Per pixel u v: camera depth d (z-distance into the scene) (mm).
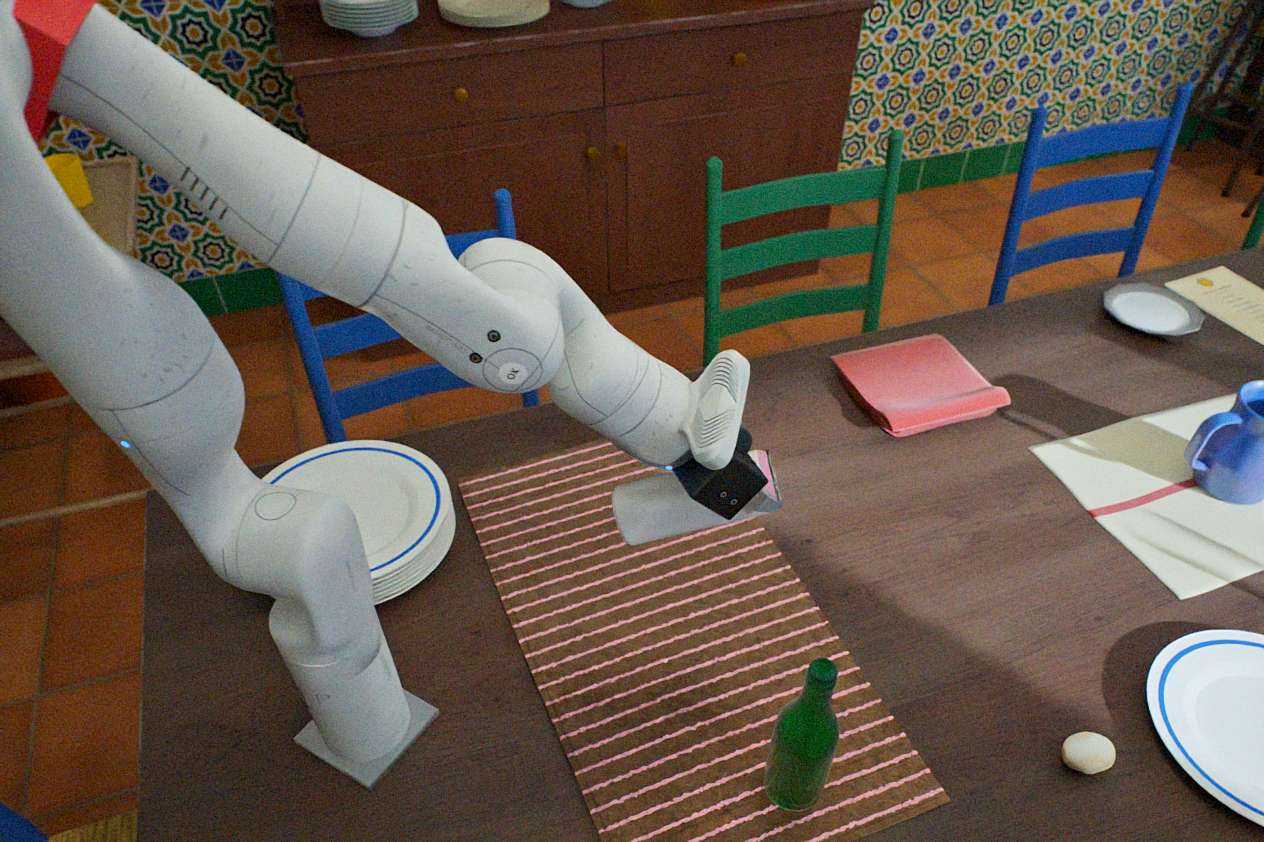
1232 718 964
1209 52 3533
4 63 381
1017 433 1304
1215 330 1494
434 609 1070
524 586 1090
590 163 2475
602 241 2656
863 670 1011
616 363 611
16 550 2146
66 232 435
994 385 1385
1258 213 2051
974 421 1323
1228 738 947
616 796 898
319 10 2304
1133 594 1091
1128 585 1102
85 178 1762
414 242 506
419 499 1119
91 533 2187
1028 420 1325
